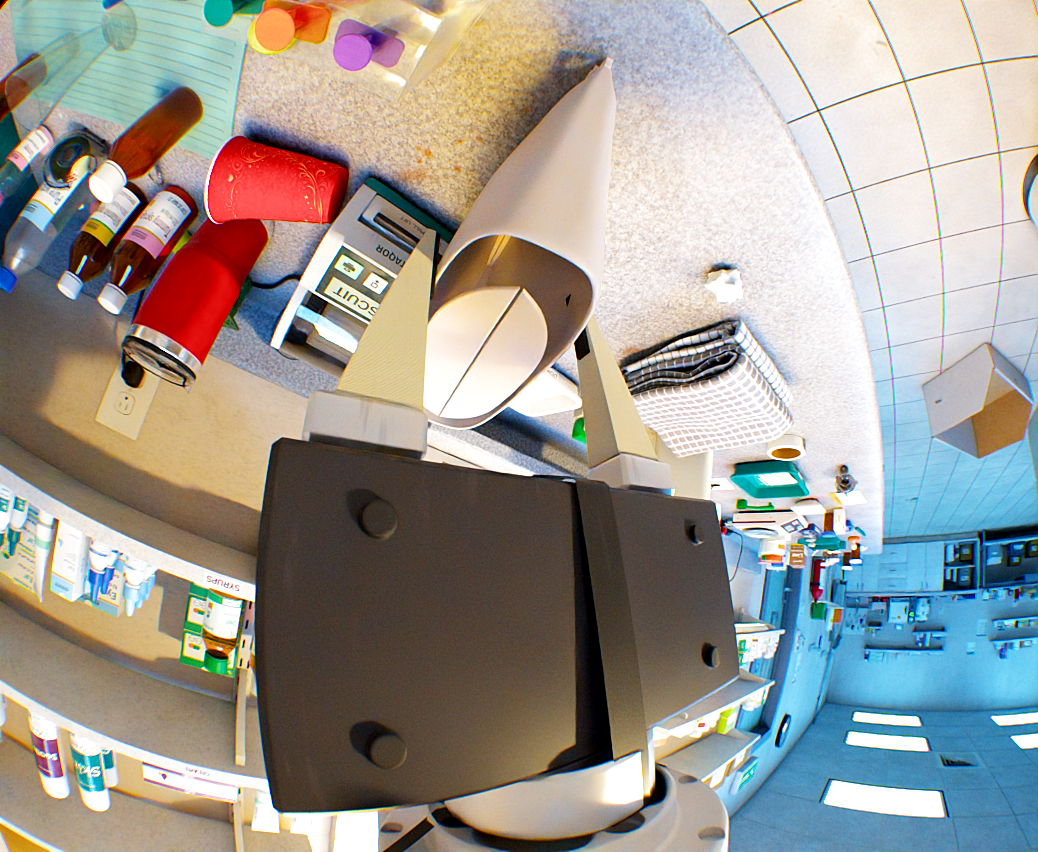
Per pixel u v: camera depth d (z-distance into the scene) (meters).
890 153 0.519
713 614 0.095
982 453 1.107
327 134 0.210
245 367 0.465
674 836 0.050
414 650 0.052
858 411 0.381
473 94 0.178
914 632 3.276
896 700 3.130
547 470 0.676
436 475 0.066
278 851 0.296
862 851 0.745
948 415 1.078
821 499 0.719
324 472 0.055
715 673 0.087
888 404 1.540
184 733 0.251
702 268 0.280
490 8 0.118
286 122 0.194
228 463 0.453
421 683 0.051
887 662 3.557
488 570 0.065
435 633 0.055
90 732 0.139
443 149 0.224
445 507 0.065
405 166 0.242
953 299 0.781
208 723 0.299
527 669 0.061
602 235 0.107
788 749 2.482
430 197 0.271
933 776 1.109
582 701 0.064
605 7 0.109
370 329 0.086
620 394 0.134
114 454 0.335
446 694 0.052
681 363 0.362
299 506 0.051
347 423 0.072
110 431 0.332
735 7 0.384
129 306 0.337
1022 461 1.227
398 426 0.078
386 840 0.054
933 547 3.296
